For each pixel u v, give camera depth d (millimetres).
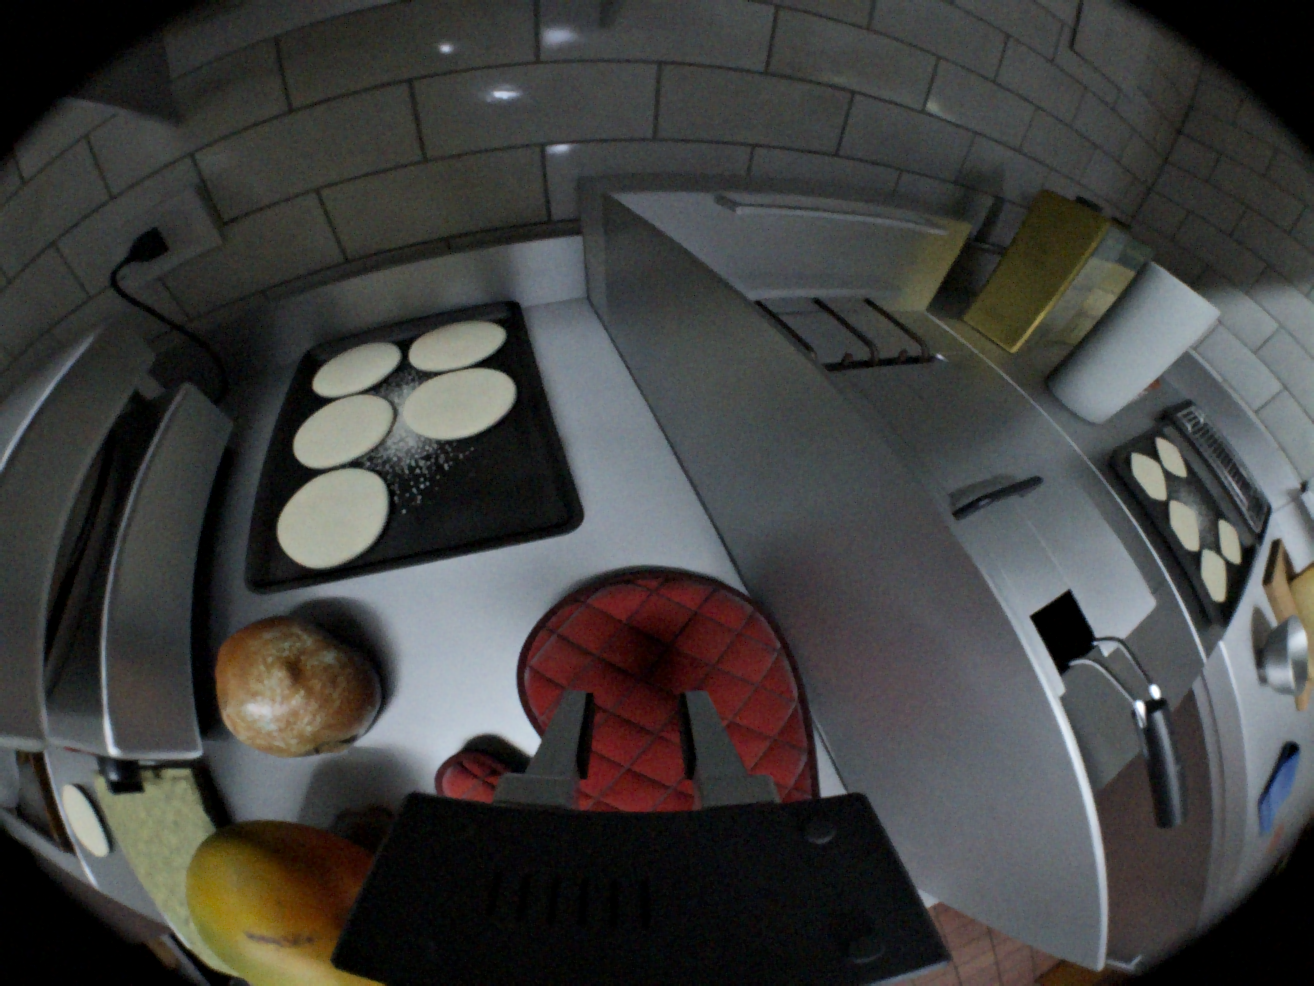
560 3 105
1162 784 95
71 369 96
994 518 266
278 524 231
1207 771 139
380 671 194
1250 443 336
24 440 66
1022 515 268
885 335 406
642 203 257
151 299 211
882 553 114
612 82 201
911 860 109
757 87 221
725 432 200
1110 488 299
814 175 335
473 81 169
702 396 212
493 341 345
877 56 172
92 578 113
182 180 127
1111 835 227
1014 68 143
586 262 369
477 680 198
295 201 214
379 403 297
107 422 131
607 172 298
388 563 214
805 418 132
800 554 165
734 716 171
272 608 207
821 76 206
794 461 148
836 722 169
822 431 126
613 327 351
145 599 141
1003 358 410
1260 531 265
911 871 108
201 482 222
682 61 187
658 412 304
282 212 218
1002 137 262
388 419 288
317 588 219
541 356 352
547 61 167
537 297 395
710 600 206
